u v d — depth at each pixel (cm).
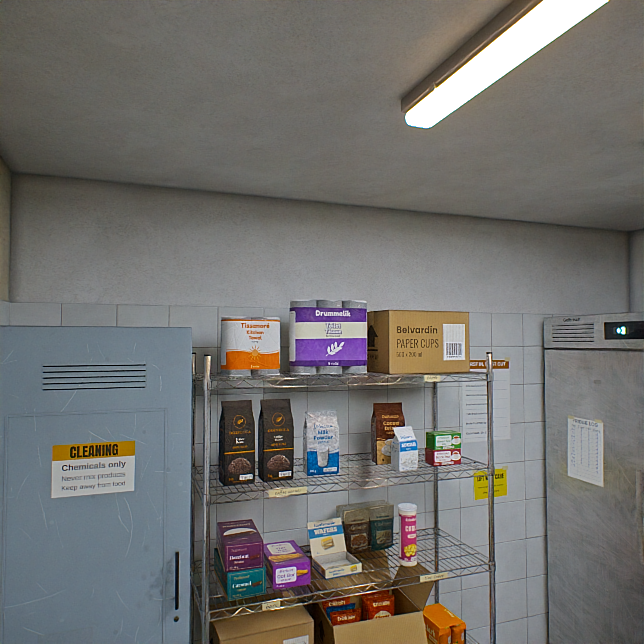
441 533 262.0
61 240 208.4
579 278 298.9
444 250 268.9
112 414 169.6
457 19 107.2
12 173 203.4
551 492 274.3
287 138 169.6
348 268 250.3
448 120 155.9
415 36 113.1
